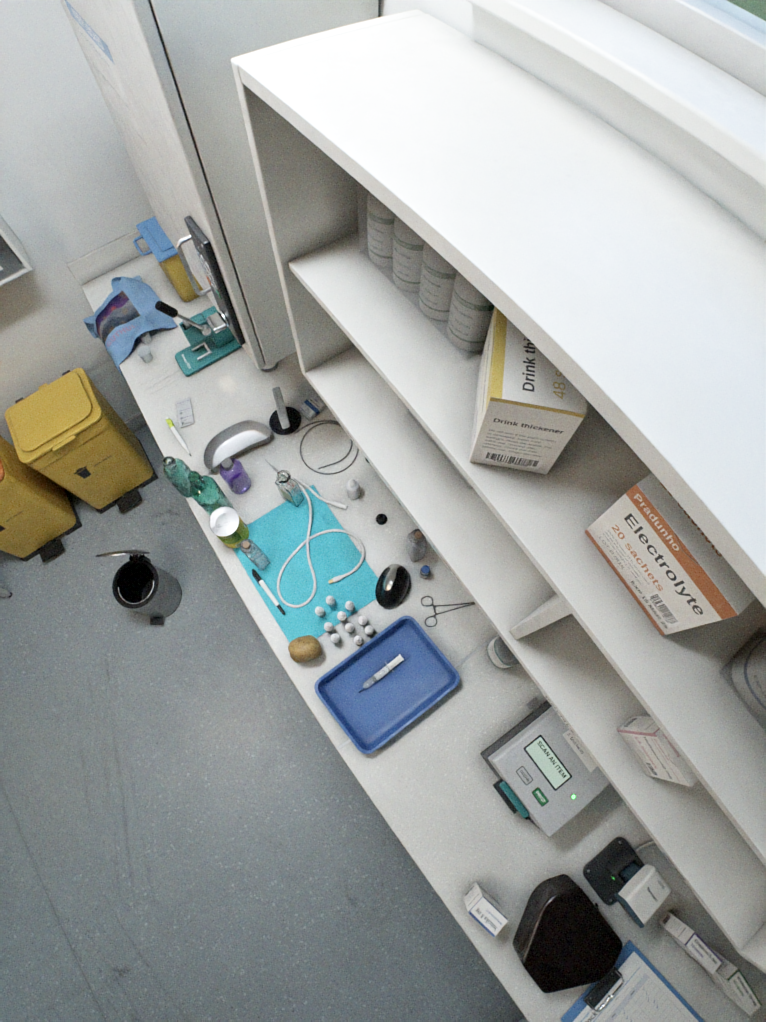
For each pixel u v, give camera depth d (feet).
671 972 3.006
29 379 5.833
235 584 4.049
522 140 1.216
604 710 2.299
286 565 4.115
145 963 5.084
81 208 4.640
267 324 2.888
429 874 3.266
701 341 0.962
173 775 5.971
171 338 4.992
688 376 0.924
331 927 5.362
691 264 1.054
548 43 1.208
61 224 4.636
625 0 1.199
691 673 1.552
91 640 6.581
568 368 0.954
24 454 5.492
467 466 1.816
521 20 1.225
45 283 5.021
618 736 2.252
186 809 5.819
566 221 1.085
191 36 1.444
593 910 2.950
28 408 5.683
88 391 5.850
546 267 1.019
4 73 3.364
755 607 1.643
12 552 6.563
